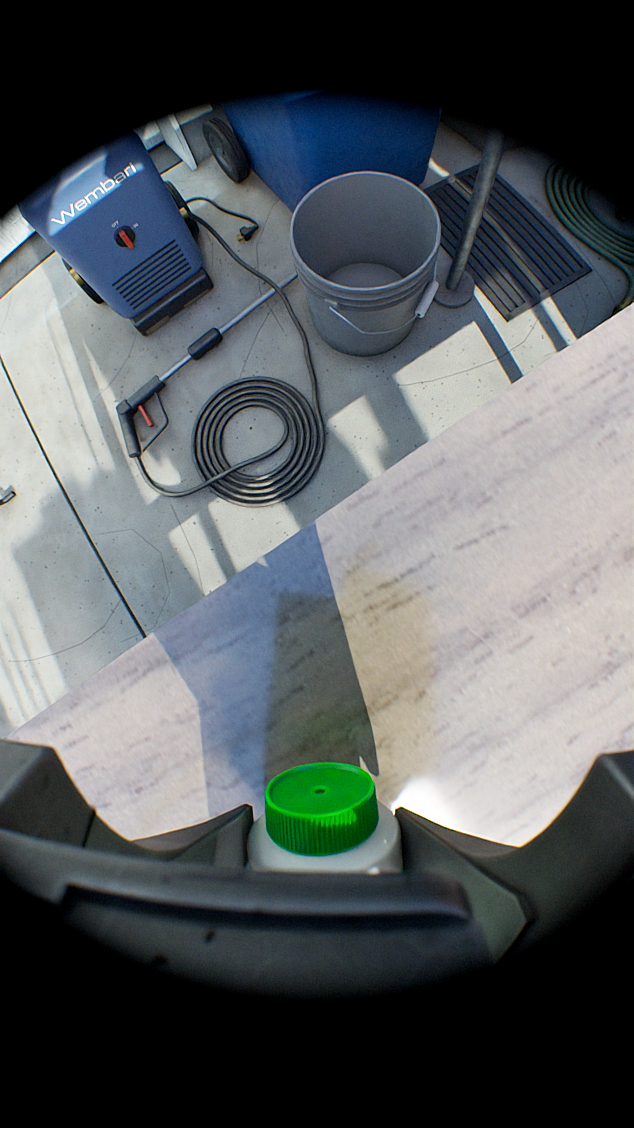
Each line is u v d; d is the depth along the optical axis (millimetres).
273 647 145
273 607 145
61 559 1033
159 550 1005
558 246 937
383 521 143
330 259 935
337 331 883
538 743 134
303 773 130
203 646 147
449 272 900
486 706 136
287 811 104
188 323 1026
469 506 140
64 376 1058
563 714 134
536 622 136
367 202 788
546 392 139
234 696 145
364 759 140
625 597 133
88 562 1024
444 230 969
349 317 808
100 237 717
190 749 146
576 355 138
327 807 107
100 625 1013
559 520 137
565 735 133
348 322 780
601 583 134
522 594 137
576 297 928
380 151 767
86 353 1054
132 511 1017
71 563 1029
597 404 137
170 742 147
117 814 148
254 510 985
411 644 140
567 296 931
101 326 1054
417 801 137
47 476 1048
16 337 1085
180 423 1015
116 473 1027
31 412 1064
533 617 136
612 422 136
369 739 140
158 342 1033
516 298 943
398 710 139
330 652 143
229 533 989
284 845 103
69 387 1054
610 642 133
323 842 100
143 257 822
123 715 149
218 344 1015
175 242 835
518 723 135
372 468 961
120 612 1009
